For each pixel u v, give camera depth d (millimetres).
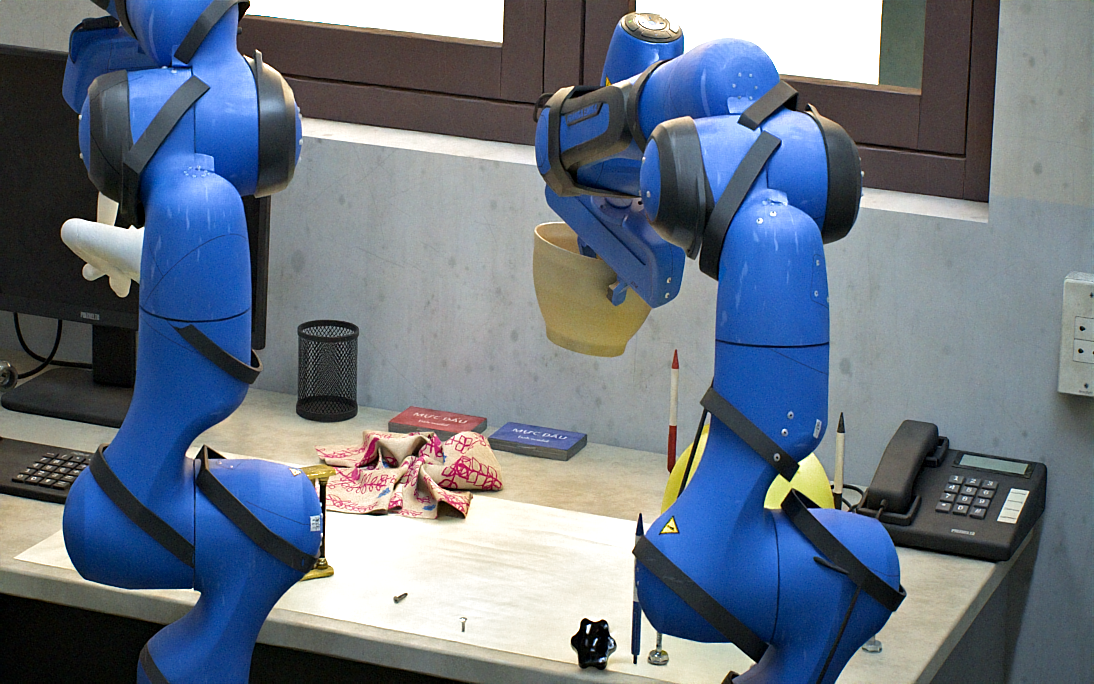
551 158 3504
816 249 3078
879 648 3541
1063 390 3930
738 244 3078
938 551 3860
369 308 4317
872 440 4076
